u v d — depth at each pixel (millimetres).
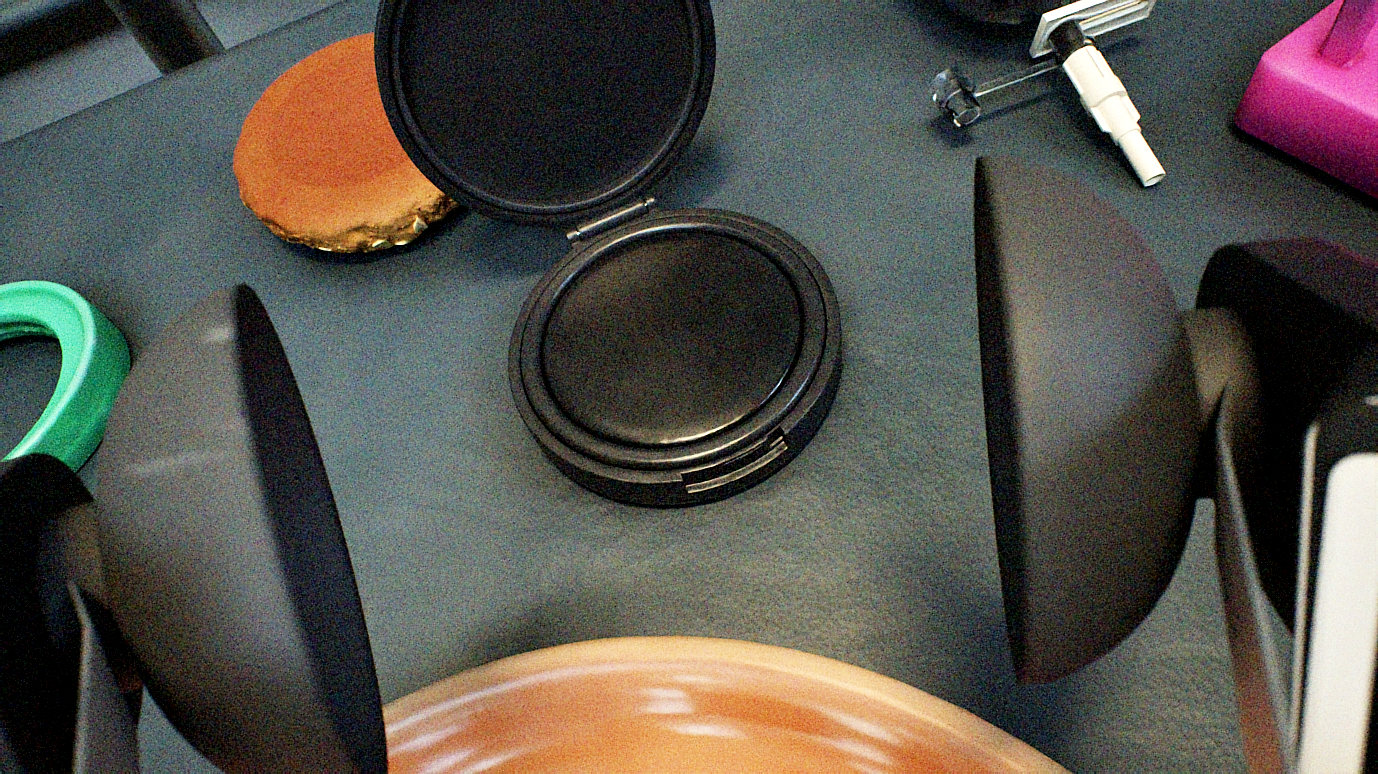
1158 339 55
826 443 158
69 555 60
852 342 168
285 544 84
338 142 202
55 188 240
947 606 139
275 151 204
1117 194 176
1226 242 166
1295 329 54
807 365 153
